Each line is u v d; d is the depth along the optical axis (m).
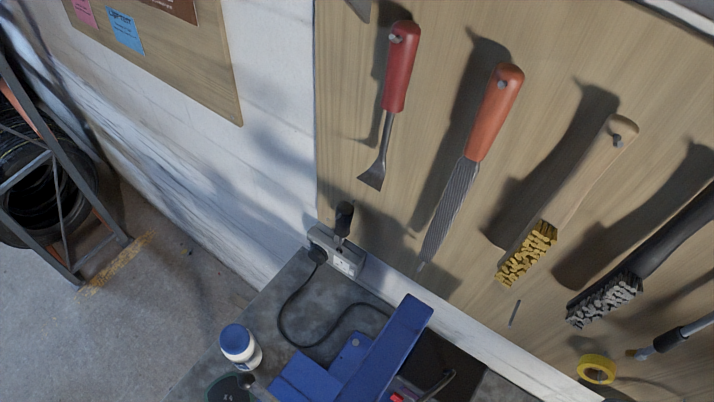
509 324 0.557
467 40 0.366
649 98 0.289
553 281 0.516
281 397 0.695
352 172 0.643
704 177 0.295
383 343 0.513
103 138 1.866
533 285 0.549
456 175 0.448
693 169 0.298
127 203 2.149
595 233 0.418
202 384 0.805
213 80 0.736
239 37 0.614
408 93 0.459
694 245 0.340
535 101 0.364
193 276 1.902
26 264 1.838
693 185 0.306
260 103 0.711
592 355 0.532
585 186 0.354
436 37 0.385
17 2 1.388
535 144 0.396
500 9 0.325
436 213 0.514
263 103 0.704
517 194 0.457
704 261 0.342
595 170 0.336
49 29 1.298
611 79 0.302
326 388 0.712
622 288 0.368
